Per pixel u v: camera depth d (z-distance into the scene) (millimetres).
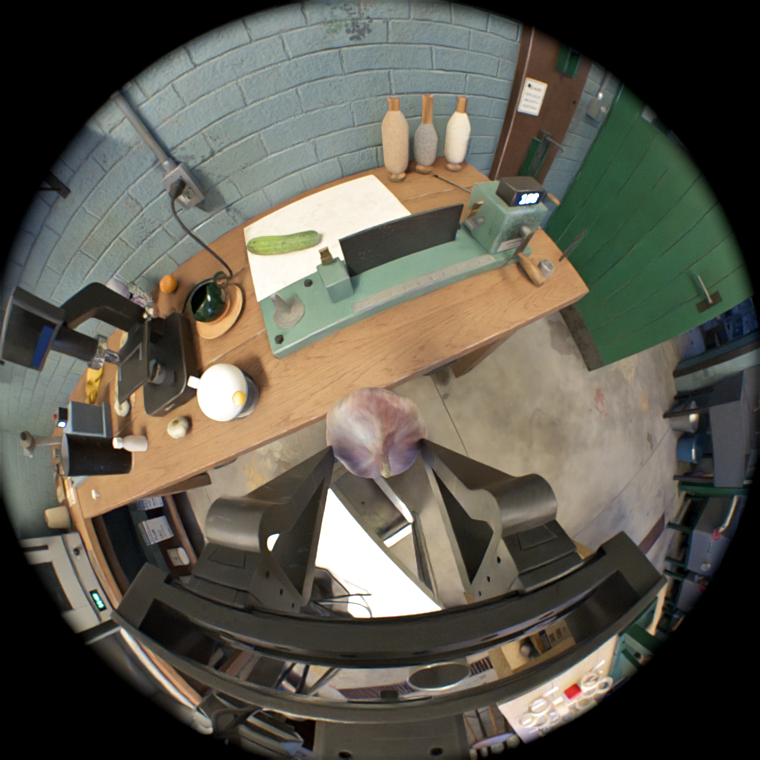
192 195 309
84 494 385
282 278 428
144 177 212
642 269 539
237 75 124
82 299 169
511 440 1160
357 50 143
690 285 304
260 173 383
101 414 388
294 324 367
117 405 376
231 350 411
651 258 462
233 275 449
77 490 392
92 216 177
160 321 380
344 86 234
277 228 465
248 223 485
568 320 1211
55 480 424
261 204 468
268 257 446
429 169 454
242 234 478
